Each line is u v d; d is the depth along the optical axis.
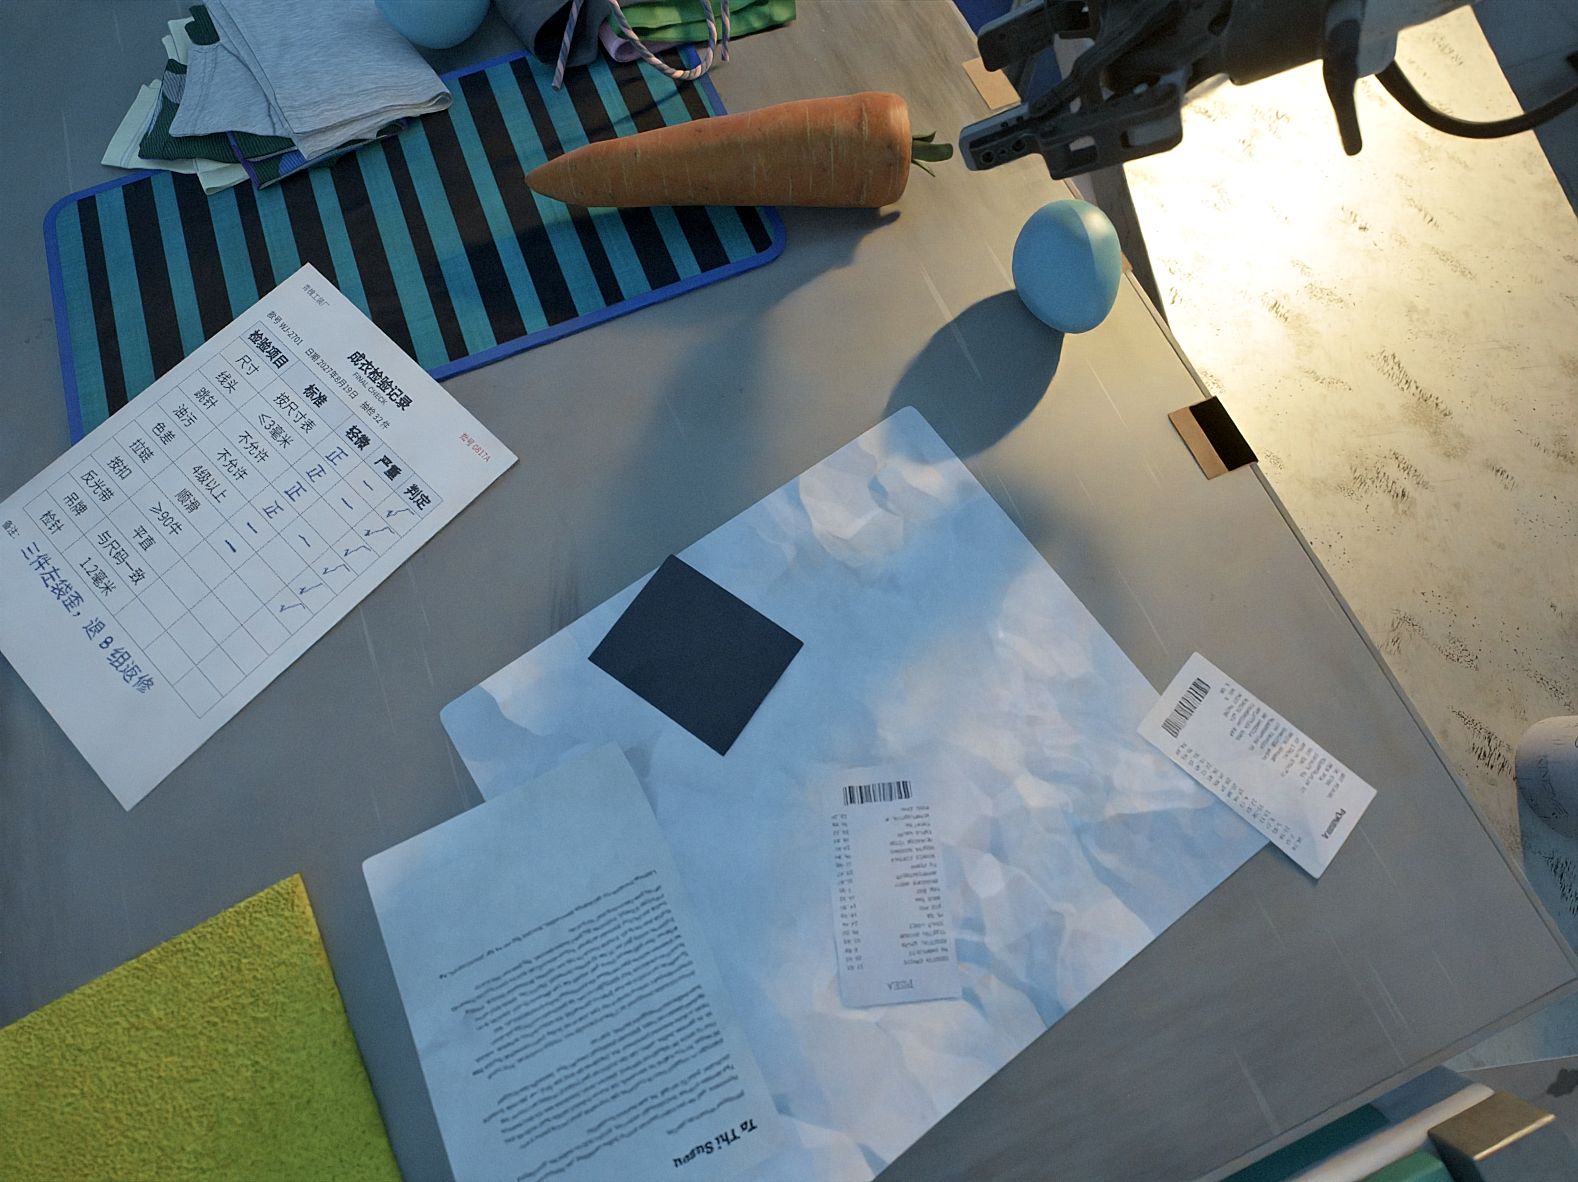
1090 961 0.313
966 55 0.461
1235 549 0.366
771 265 0.417
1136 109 0.278
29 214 0.433
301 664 0.354
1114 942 0.315
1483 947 0.314
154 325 0.407
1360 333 0.556
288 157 0.427
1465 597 0.497
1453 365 0.548
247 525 0.372
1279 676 0.348
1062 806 0.331
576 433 0.388
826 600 0.360
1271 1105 0.298
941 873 0.323
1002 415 0.388
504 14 0.452
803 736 0.341
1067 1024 0.307
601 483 0.380
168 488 0.377
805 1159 0.293
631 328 0.406
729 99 0.452
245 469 0.380
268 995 0.309
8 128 0.453
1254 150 0.607
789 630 0.356
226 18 0.435
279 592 0.362
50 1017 0.307
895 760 0.338
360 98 0.427
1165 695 0.345
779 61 0.461
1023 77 0.851
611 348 0.402
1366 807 0.329
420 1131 0.298
